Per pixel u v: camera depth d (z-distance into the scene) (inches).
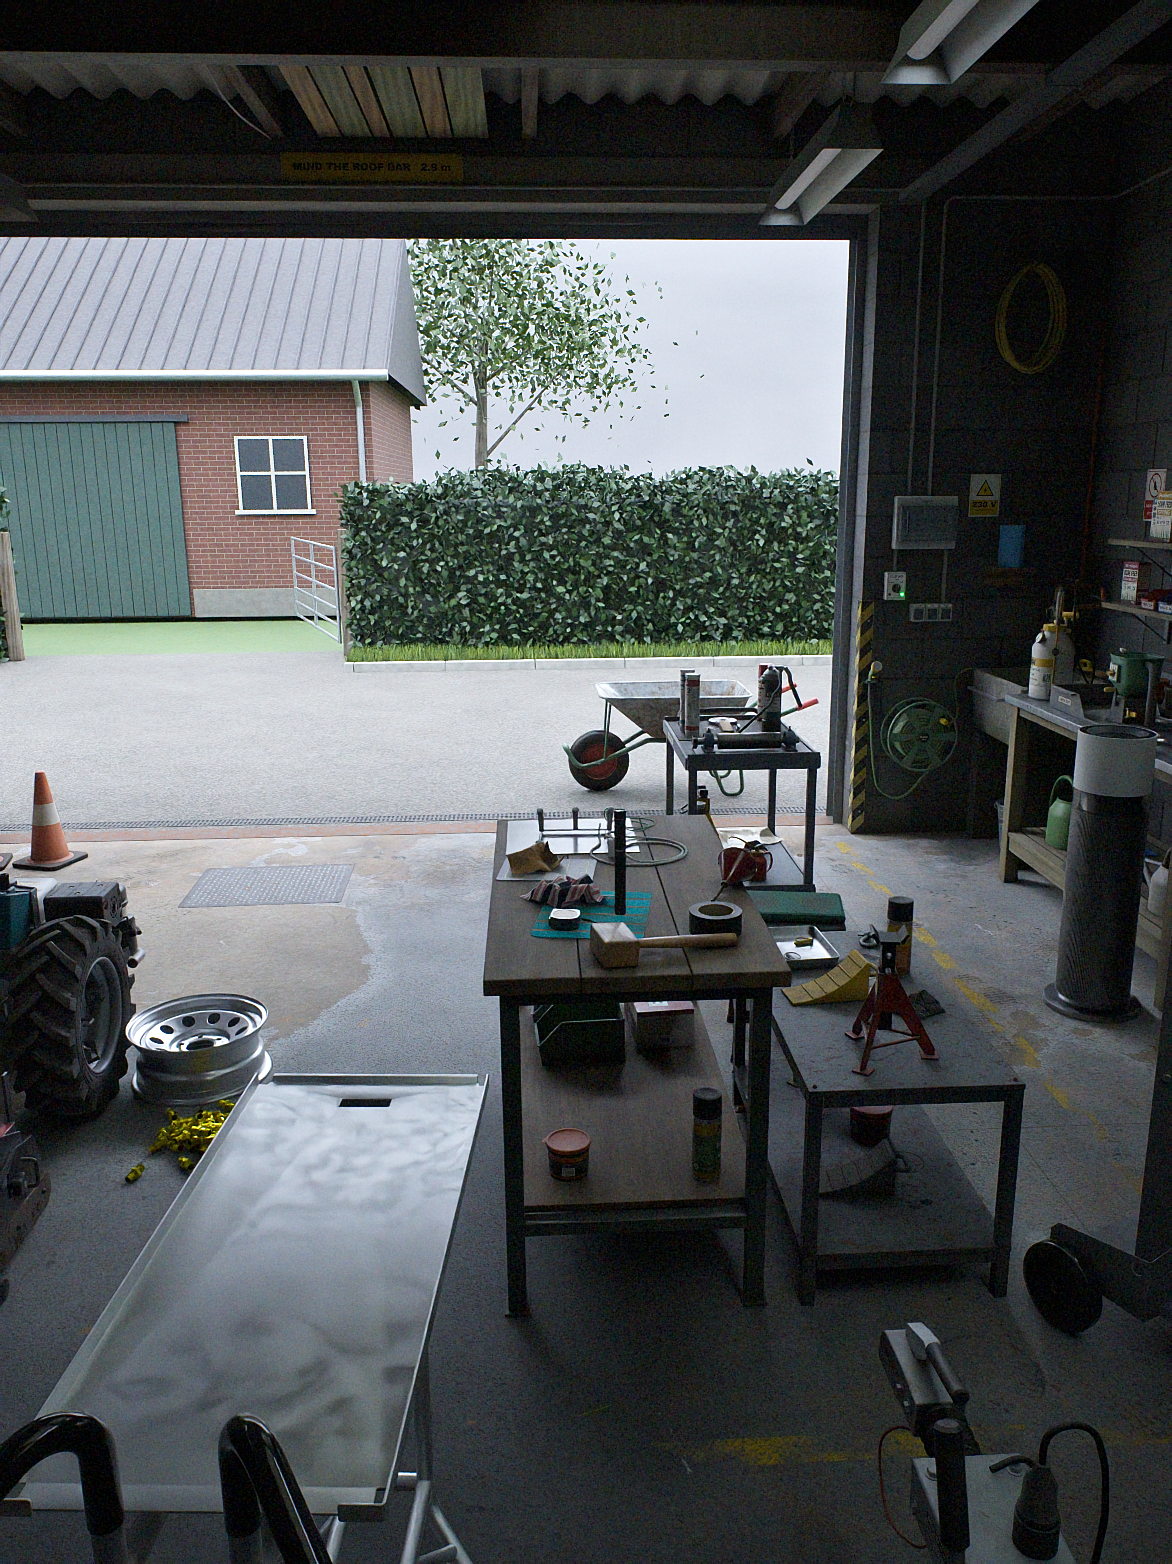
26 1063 125.14
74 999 126.19
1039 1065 145.40
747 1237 101.64
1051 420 225.79
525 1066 125.99
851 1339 98.87
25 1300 104.42
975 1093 98.84
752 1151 99.62
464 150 208.94
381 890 210.98
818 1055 104.08
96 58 145.36
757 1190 100.54
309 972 175.22
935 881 213.53
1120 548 217.71
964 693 237.65
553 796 275.27
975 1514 59.30
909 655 235.15
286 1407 44.02
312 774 298.49
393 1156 60.57
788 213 206.33
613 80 201.96
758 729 188.28
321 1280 51.09
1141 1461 86.28
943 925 192.07
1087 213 217.21
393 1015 160.63
